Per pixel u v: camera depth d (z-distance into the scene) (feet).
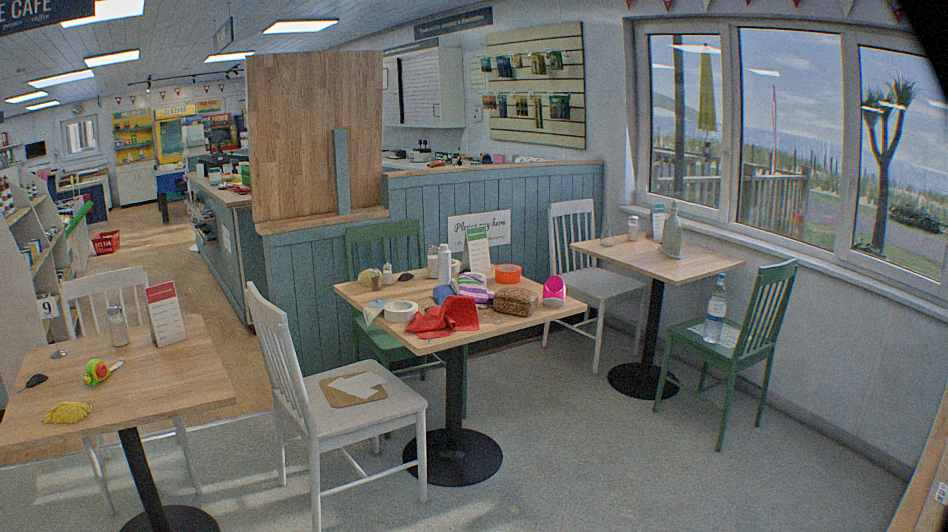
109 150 32.043
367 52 7.947
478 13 12.993
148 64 19.901
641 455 7.101
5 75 13.656
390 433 8.099
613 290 9.270
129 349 5.618
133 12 9.842
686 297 9.322
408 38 16.570
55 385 4.843
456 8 13.745
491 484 6.926
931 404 4.560
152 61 19.227
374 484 7.106
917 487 1.720
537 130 12.186
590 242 8.820
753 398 8.028
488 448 7.631
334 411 6.091
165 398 4.589
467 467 7.239
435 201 9.250
